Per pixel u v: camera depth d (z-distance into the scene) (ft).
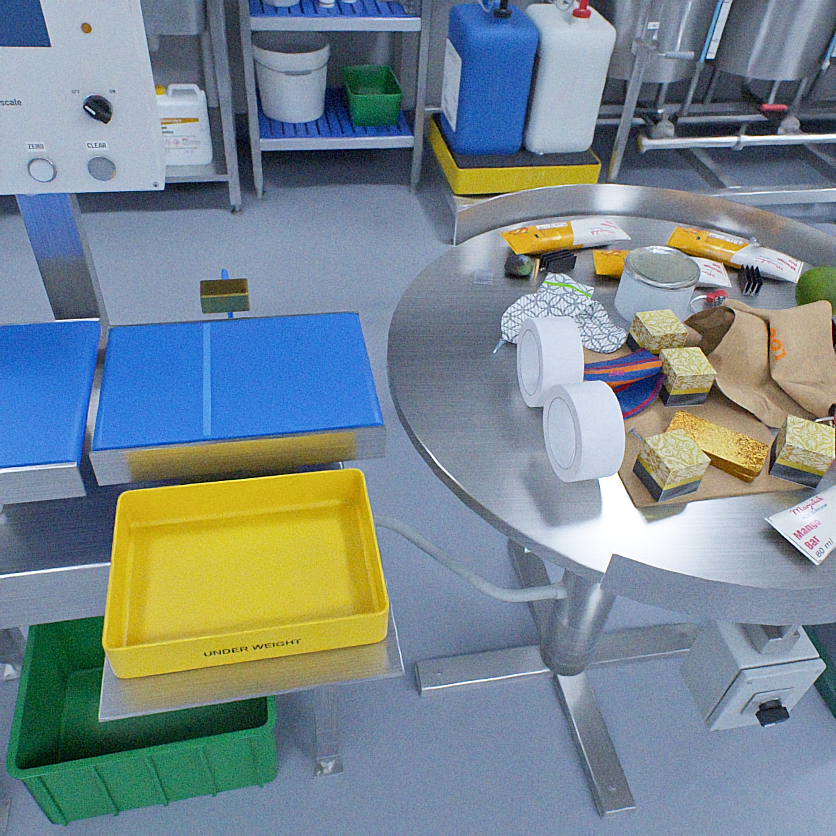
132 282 8.074
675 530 2.721
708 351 3.369
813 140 9.316
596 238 4.031
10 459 2.622
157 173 2.828
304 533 2.834
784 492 2.885
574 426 2.664
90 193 9.341
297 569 2.718
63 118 2.640
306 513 2.901
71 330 3.137
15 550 2.867
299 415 2.870
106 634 2.314
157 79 9.998
